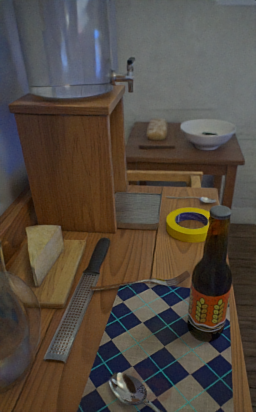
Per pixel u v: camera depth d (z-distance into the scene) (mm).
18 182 838
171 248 774
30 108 667
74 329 574
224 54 1953
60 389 492
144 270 711
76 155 719
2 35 732
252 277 2055
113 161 913
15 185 823
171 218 836
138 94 2116
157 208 922
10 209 781
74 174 744
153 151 1726
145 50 1976
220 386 491
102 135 690
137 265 724
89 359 534
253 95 2061
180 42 1938
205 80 2038
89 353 543
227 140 1696
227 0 1807
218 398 476
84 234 822
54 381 503
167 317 599
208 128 1857
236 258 2207
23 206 794
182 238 794
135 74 2053
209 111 2136
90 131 687
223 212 439
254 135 2195
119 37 1951
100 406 467
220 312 516
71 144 706
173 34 1919
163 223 862
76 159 724
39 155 726
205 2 1823
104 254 734
